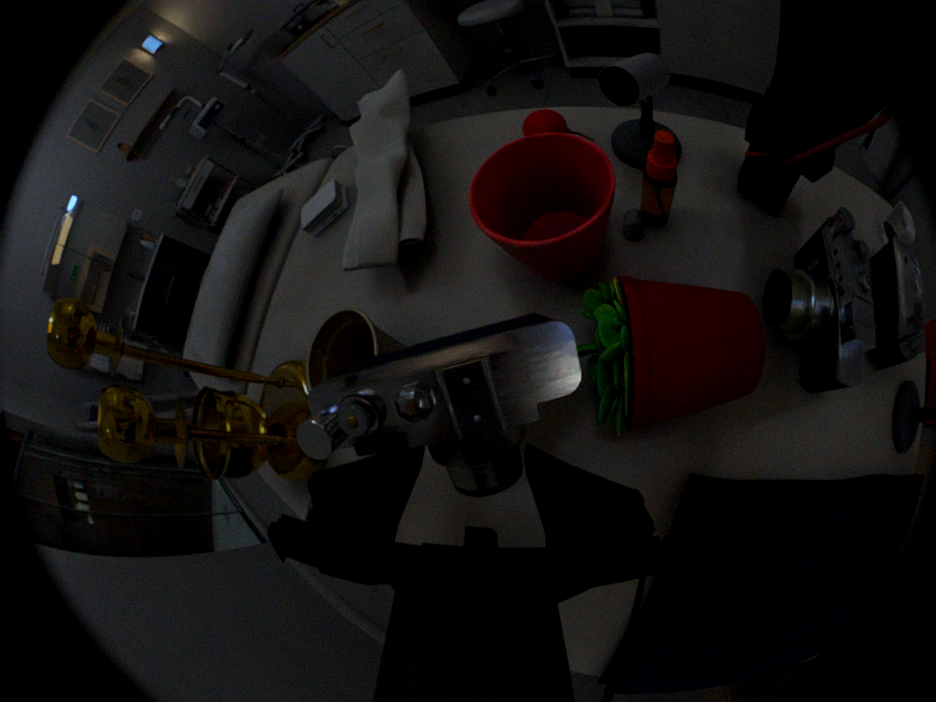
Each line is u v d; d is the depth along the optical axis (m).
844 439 0.104
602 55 0.901
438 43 1.014
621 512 0.095
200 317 0.502
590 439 0.222
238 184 1.896
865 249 0.063
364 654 0.673
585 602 0.183
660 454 0.195
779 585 0.089
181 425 0.184
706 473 0.174
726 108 0.717
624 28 0.837
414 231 0.288
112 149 0.665
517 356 0.112
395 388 0.117
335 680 0.482
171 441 0.171
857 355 0.081
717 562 0.132
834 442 0.111
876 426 0.076
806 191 0.153
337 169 0.497
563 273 0.233
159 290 1.266
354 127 0.319
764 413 0.160
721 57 0.515
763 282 0.178
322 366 0.269
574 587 0.086
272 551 1.078
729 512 0.141
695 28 0.458
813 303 0.111
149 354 0.189
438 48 1.031
